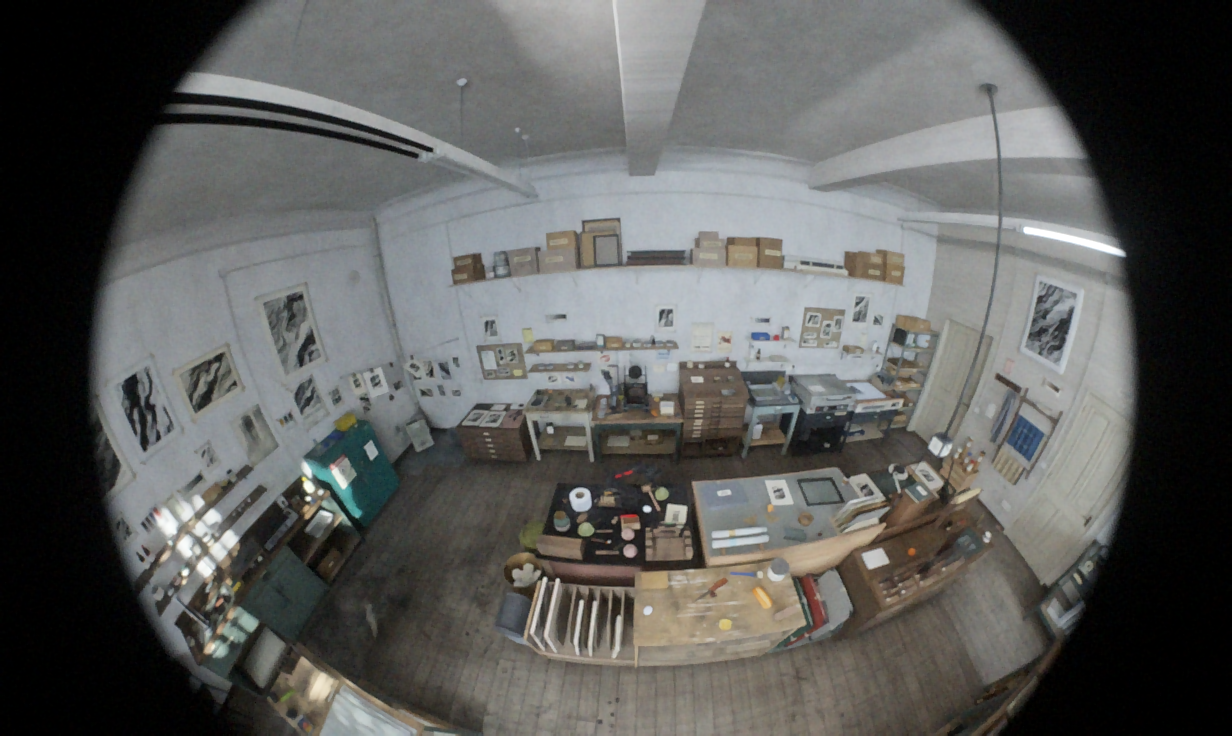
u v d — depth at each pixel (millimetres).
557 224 3178
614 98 1493
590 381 4060
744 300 3411
